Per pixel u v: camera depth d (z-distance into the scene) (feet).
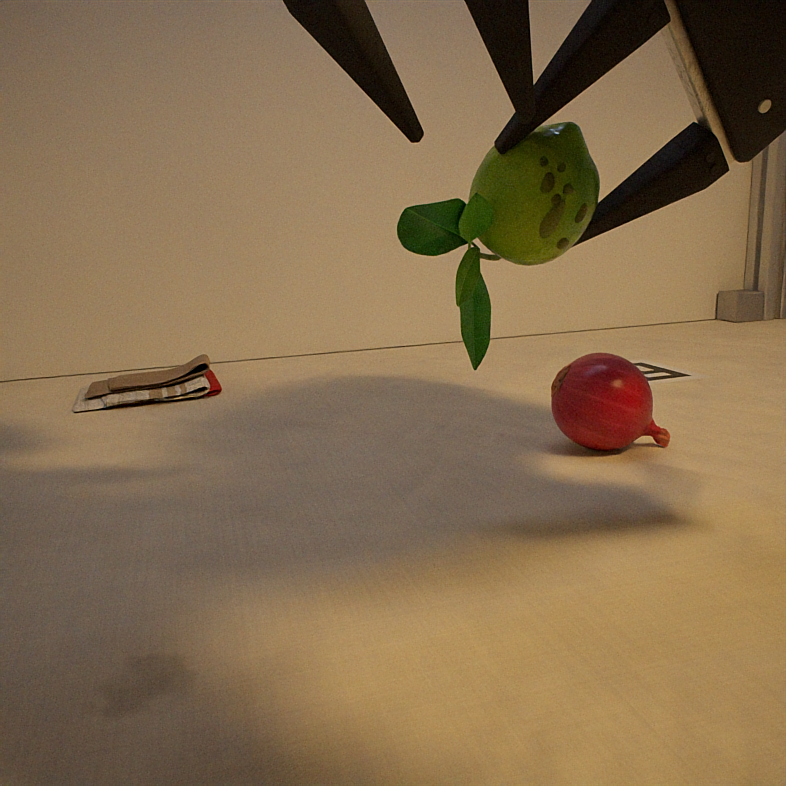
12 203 2.334
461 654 0.805
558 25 2.668
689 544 1.044
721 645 0.801
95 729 0.709
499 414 1.771
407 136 1.000
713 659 0.777
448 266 2.756
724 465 1.356
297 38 2.448
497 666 0.781
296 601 0.933
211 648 0.837
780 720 0.680
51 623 0.906
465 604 0.908
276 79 2.459
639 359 2.351
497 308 2.844
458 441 1.571
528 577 0.969
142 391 2.059
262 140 2.488
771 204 2.922
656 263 2.983
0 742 0.696
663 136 2.870
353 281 2.674
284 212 2.558
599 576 0.964
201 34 2.371
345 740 0.679
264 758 0.660
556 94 0.945
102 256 2.436
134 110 2.367
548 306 2.898
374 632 0.855
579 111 2.759
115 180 2.397
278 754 0.665
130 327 2.507
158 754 0.671
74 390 2.252
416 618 0.881
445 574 0.987
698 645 0.802
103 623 0.901
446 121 2.637
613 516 1.151
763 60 0.971
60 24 2.263
